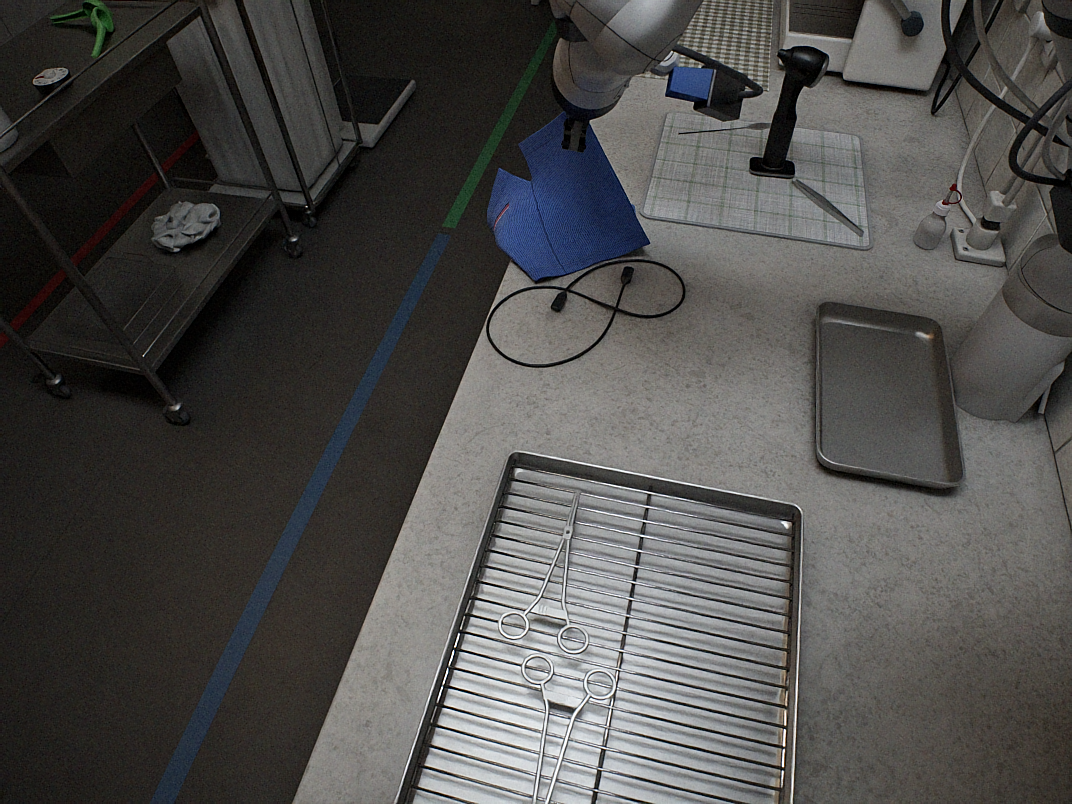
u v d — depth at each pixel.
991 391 0.698
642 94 1.161
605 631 0.598
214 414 1.879
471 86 2.952
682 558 0.638
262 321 2.096
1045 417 0.728
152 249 1.959
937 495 0.674
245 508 1.695
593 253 0.899
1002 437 0.715
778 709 0.553
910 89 1.165
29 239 2.393
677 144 1.057
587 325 0.828
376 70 3.070
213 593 1.558
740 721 0.549
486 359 0.798
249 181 2.311
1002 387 0.687
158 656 1.468
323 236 2.341
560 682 0.572
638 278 0.876
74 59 1.439
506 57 3.112
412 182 2.521
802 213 0.947
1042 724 0.539
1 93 1.360
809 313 0.833
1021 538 0.642
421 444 1.802
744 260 0.894
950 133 1.078
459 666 0.582
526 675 0.553
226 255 1.930
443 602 0.620
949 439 0.702
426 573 0.638
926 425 0.725
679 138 1.068
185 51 1.940
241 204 2.078
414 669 0.584
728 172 1.009
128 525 1.670
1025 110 0.883
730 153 1.040
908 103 1.136
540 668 0.579
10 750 1.344
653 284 0.869
